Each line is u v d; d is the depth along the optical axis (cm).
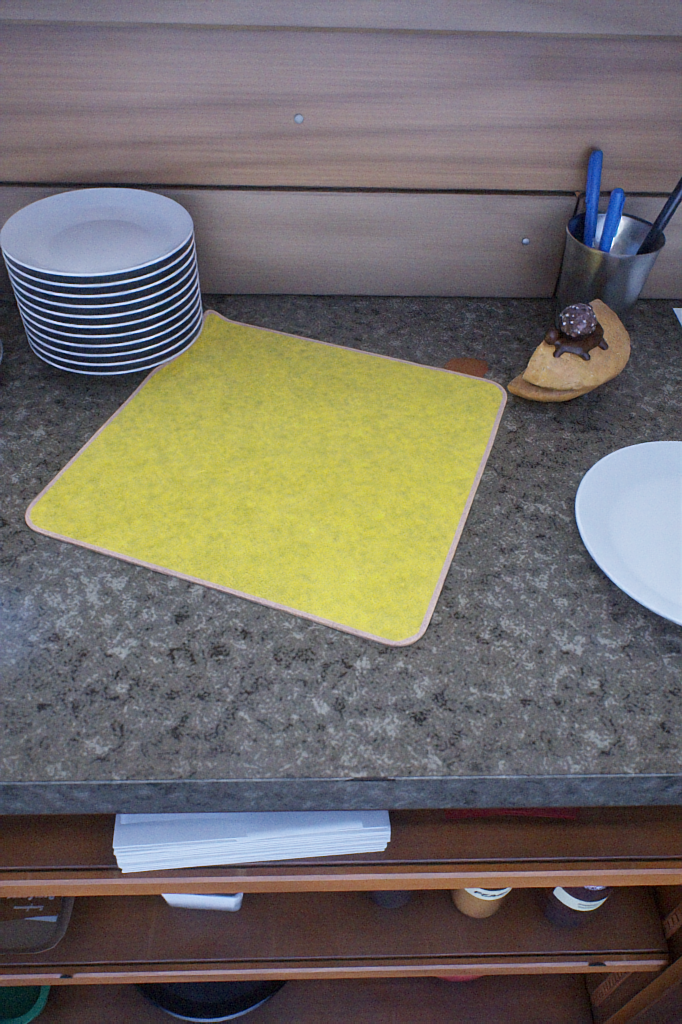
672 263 73.3
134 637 47.0
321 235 70.4
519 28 53.8
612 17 53.5
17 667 45.3
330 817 61.6
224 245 70.8
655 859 64.6
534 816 66.6
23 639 46.7
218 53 60.2
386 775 41.3
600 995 103.0
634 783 42.4
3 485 55.7
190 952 81.8
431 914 85.1
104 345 60.1
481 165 66.8
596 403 64.4
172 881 62.3
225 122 63.7
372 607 48.8
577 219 68.1
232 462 57.8
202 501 54.8
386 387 64.7
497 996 108.0
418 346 69.5
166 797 42.1
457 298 75.4
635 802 44.1
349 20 53.2
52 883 61.9
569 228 67.0
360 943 82.9
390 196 68.1
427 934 83.7
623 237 69.4
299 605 48.7
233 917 84.3
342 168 66.6
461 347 69.5
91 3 52.0
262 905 85.2
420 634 47.4
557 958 82.4
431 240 71.0
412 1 52.5
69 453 58.3
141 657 46.0
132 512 53.9
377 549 52.2
